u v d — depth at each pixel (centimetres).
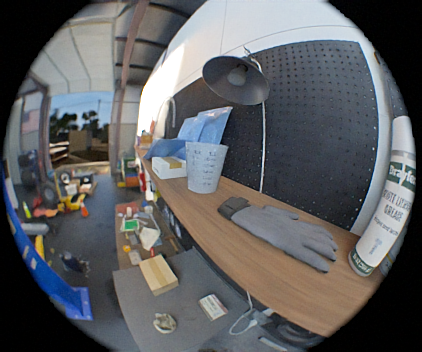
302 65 19.5
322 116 21.2
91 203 237.1
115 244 153.8
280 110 29.1
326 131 19.8
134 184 338.1
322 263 7.7
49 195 142.6
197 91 62.4
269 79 29.4
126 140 473.2
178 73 90.7
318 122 21.1
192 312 32.8
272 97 30.3
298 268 9.3
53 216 119.9
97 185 342.3
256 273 9.9
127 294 32.8
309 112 22.5
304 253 10.0
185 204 24.0
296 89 23.8
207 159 26.5
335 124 17.4
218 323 26.8
